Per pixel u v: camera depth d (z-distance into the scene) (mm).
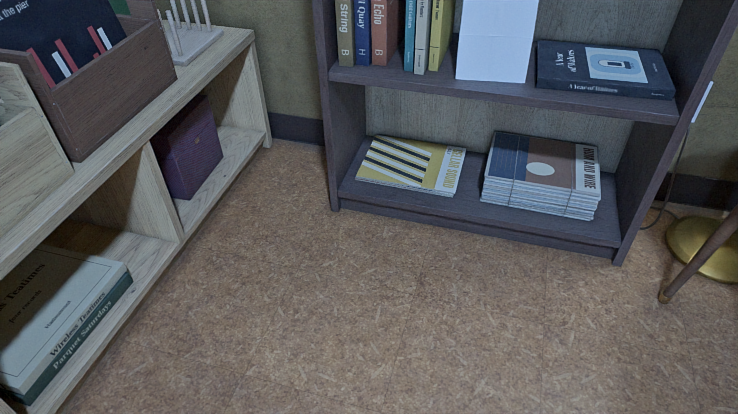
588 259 1304
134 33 1076
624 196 1288
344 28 1117
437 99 1444
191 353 1126
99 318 1109
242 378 1078
